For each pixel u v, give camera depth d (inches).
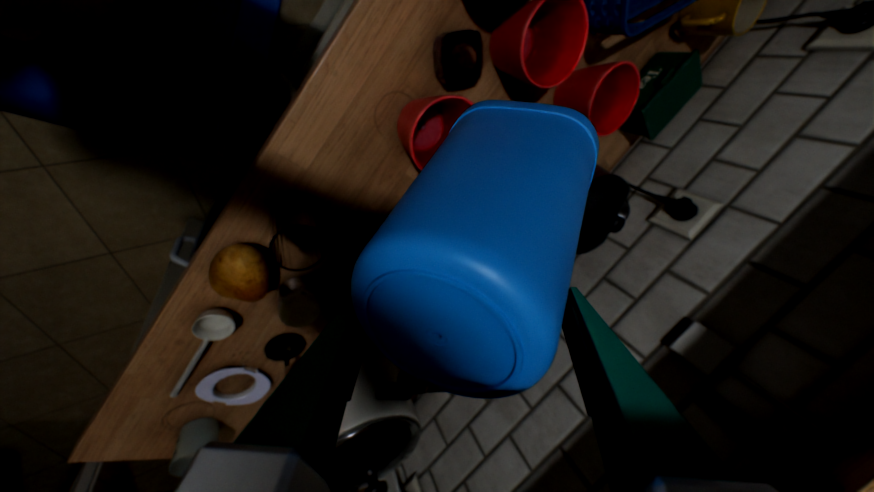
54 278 43.24
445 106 17.24
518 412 25.57
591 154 4.32
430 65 17.00
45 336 46.27
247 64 40.41
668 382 19.98
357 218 19.70
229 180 37.82
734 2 19.81
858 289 16.34
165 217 45.34
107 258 44.77
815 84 20.99
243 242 17.38
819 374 16.10
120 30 13.03
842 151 18.82
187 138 15.77
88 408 54.61
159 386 19.55
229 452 2.17
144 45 13.54
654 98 21.91
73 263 43.33
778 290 18.30
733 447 17.07
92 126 14.09
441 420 30.18
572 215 3.10
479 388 2.85
